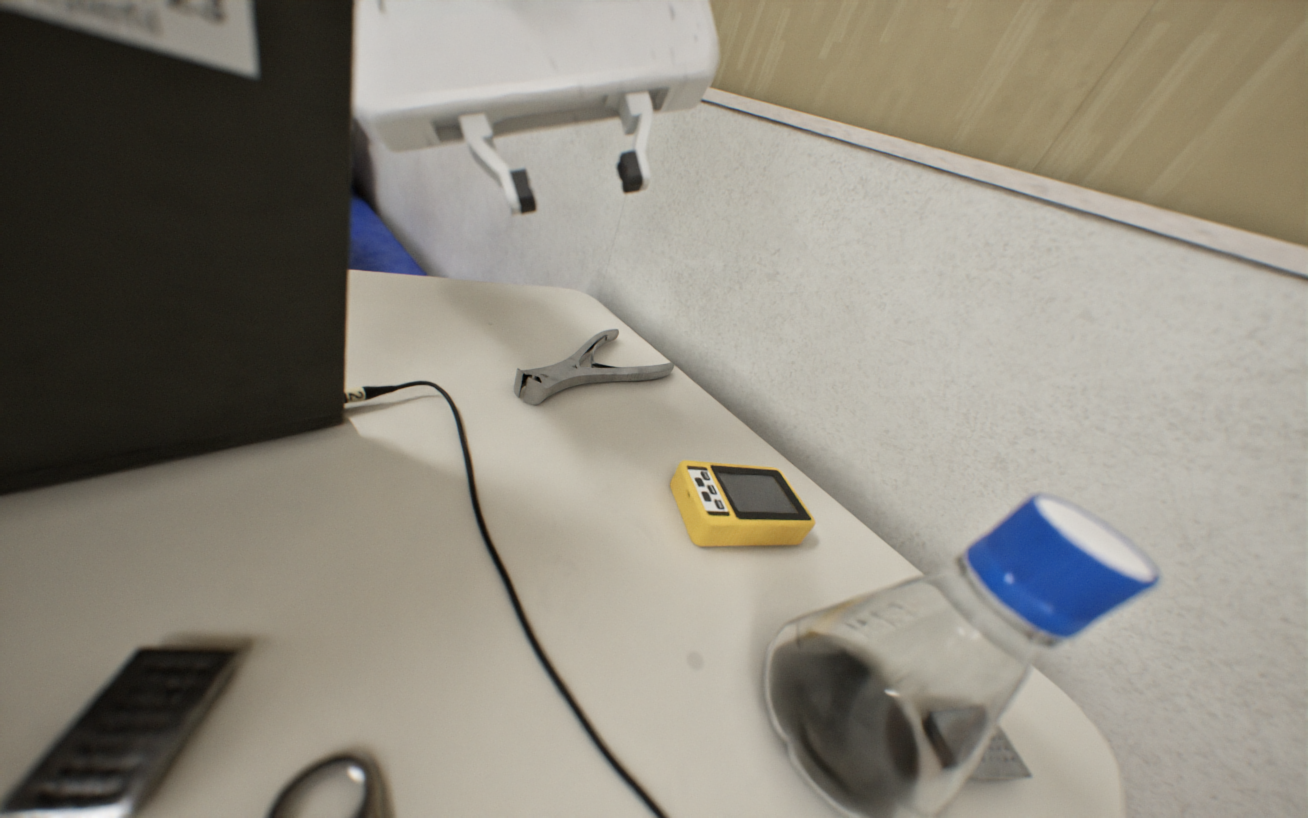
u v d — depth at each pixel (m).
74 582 0.172
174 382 0.192
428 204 1.156
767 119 0.441
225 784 0.143
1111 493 0.308
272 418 0.240
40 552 0.176
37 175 0.124
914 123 0.359
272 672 0.170
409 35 0.197
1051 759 0.260
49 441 0.178
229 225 0.161
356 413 0.298
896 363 0.395
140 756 0.134
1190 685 0.297
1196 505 0.281
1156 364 0.282
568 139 0.679
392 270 1.111
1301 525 0.253
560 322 0.544
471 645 0.202
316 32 0.137
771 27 0.430
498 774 0.168
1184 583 0.291
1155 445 0.289
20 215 0.128
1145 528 0.299
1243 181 0.251
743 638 0.256
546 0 0.213
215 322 0.184
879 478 0.425
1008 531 0.159
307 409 0.250
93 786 0.126
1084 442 0.314
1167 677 0.305
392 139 0.216
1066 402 0.317
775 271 0.465
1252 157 0.247
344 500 0.241
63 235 0.136
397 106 0.199
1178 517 0.287
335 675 0.176
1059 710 0.294
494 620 0.215
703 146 0.502
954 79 0.336
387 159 1.335
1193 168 0.263
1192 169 0.263
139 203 0.142
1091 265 0.295
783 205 0.445
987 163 0.323
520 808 0.162
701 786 0.188
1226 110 0.251
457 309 0.477
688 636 0.245
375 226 1.323
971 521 0.374
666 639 0.239
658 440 0.399
